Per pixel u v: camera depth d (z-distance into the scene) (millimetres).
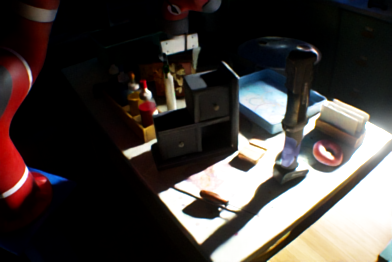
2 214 631
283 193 737
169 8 848
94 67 1426
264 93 1121
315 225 630
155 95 1162
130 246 1556
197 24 3832
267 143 894
